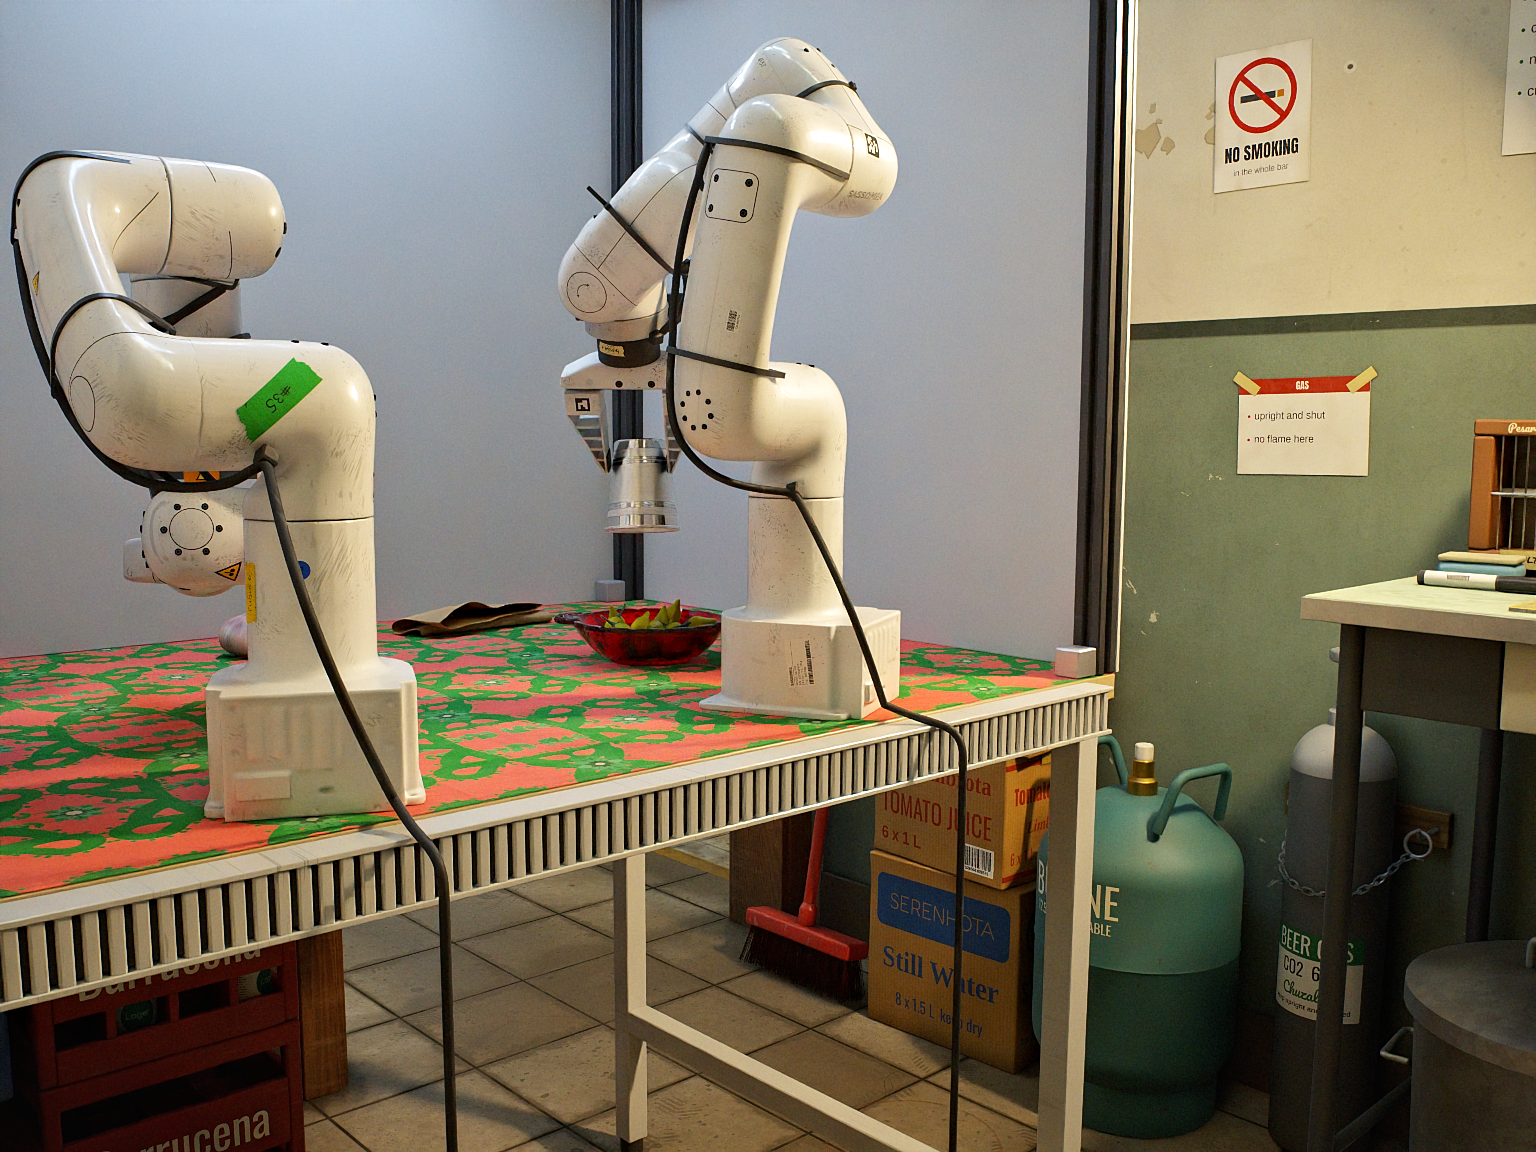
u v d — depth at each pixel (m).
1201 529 2.124
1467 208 1.798
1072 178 1.314
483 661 1.364
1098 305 1.277
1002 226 1.379
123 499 1.421
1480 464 1.667
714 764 0.966
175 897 0.703
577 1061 2.206
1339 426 1.949
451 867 0.809
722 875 3.131
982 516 1.426
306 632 0.841
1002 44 1.361
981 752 1.143
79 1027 1.661
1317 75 1.932
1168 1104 1.960
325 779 0.817
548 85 1.721
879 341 1.513
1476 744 1.842
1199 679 2.146
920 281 1.463
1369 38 1.873
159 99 1.407
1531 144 1.731
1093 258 1.270
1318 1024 1.507
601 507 1.835
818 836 2.512
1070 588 1.352
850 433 1.556
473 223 1.668
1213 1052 1.954
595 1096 2.089
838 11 1.520
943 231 1.435
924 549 1.488
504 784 0.896
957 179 1.416
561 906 2.926
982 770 2.152
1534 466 1.689
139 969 0.690
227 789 0.801
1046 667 1.347
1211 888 1.914
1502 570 1.576
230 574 1.035
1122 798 2.009
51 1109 1.564
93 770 0.921
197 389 0.783
